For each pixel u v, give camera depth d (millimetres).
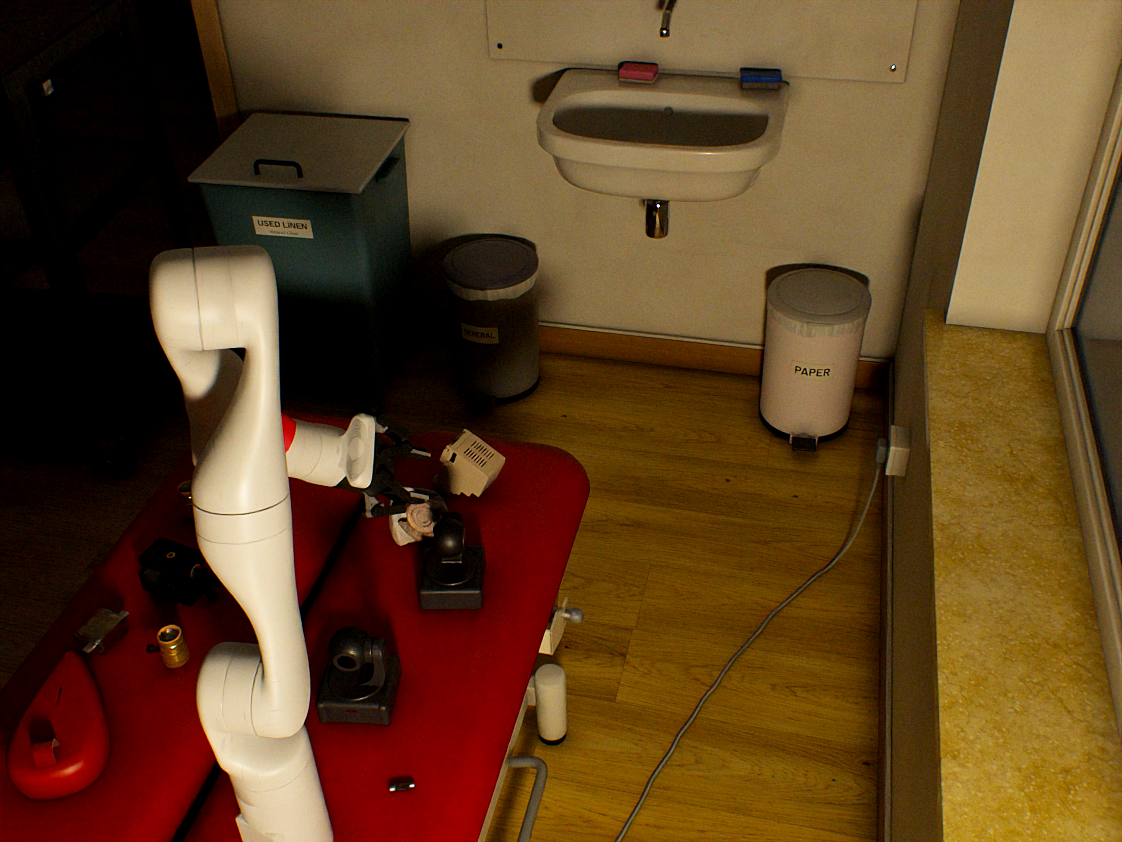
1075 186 1855
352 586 1692
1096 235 1817
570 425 3035
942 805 1281
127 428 2837
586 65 2778
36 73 2369
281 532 1092
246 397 1040
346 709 1470
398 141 2871
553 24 2729
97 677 1564
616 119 2707
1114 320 1678
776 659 2383
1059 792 1289
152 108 2843
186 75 5164
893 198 2794
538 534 1773
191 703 1528
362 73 2933
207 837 1369
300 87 3000
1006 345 1997
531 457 1920
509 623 1629
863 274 2935
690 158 2396
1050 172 1851
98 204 2650
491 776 1460
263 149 2833
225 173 2729
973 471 1732
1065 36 1723
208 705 1141
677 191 2479
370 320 2900
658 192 2492
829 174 2796
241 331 1003
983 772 1313
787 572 2582
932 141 2687
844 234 2881
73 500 2849
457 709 1507
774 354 2850
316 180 2684
